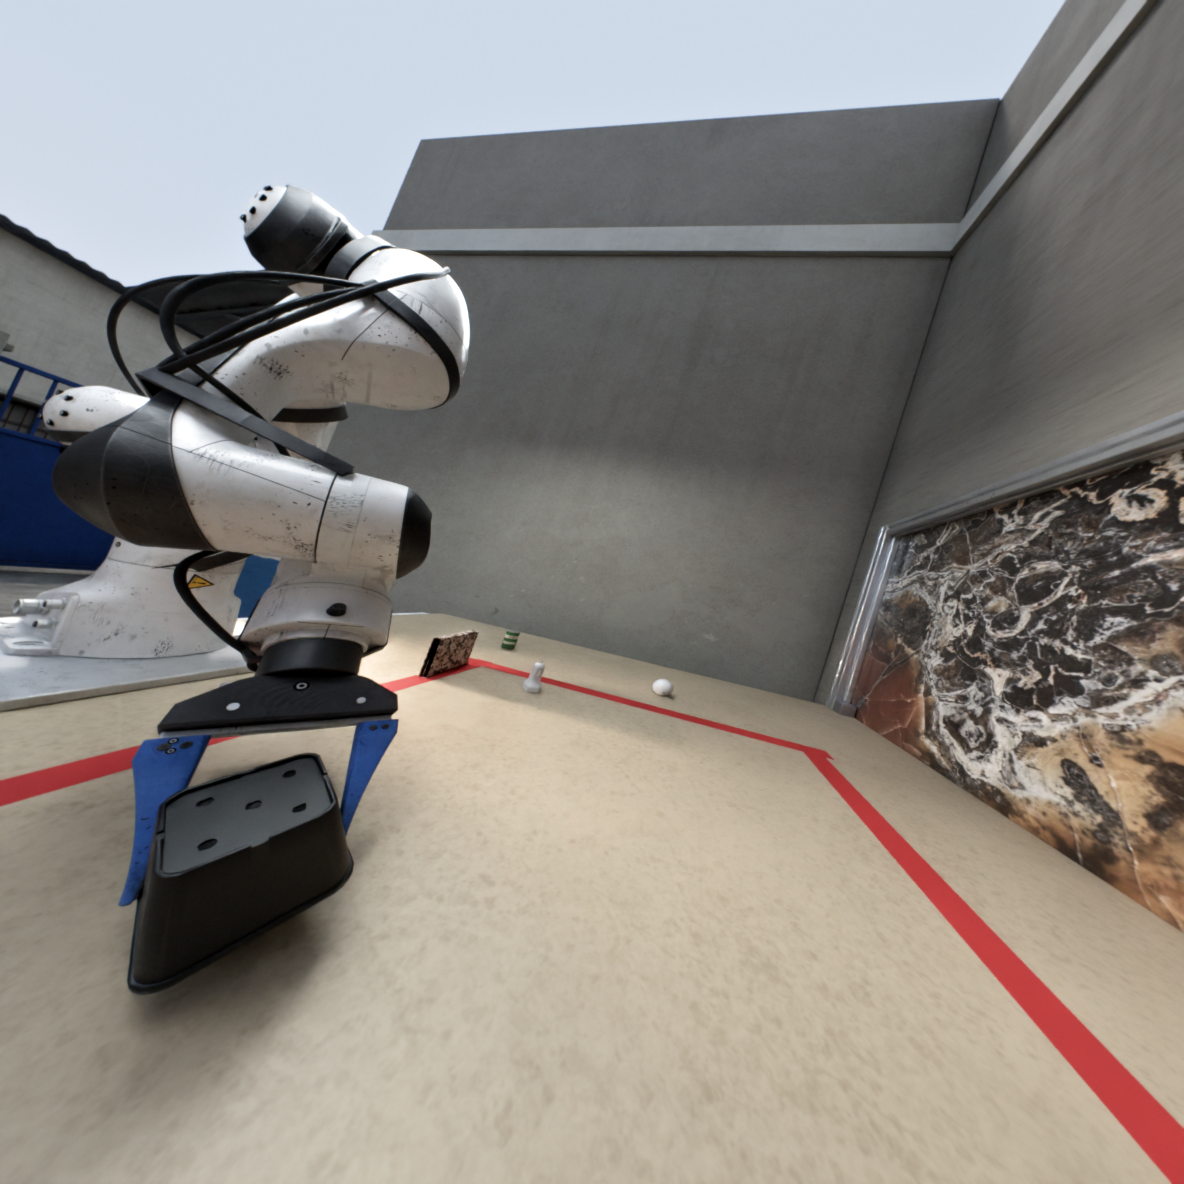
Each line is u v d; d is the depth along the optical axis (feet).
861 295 4.322
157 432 0.631
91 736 0.900
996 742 1.673
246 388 0.767
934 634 2.300
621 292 4.919
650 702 2.160
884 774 1.739
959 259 3.994
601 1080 0.457
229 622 1.611
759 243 4.575
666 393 4.611
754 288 4.579
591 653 3.362
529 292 5.191
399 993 0.505
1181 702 1.137
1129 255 1.986
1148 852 1.099
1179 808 1.068
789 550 4.096
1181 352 1.583
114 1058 0.396
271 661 0.757
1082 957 0.824
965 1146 0.463
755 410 4.374
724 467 4.353
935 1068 0.544
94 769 0.796
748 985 0.612
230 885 0.453
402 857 0.728
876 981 0.665
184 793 0.518
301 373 0.870
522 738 1.357
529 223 5.350
